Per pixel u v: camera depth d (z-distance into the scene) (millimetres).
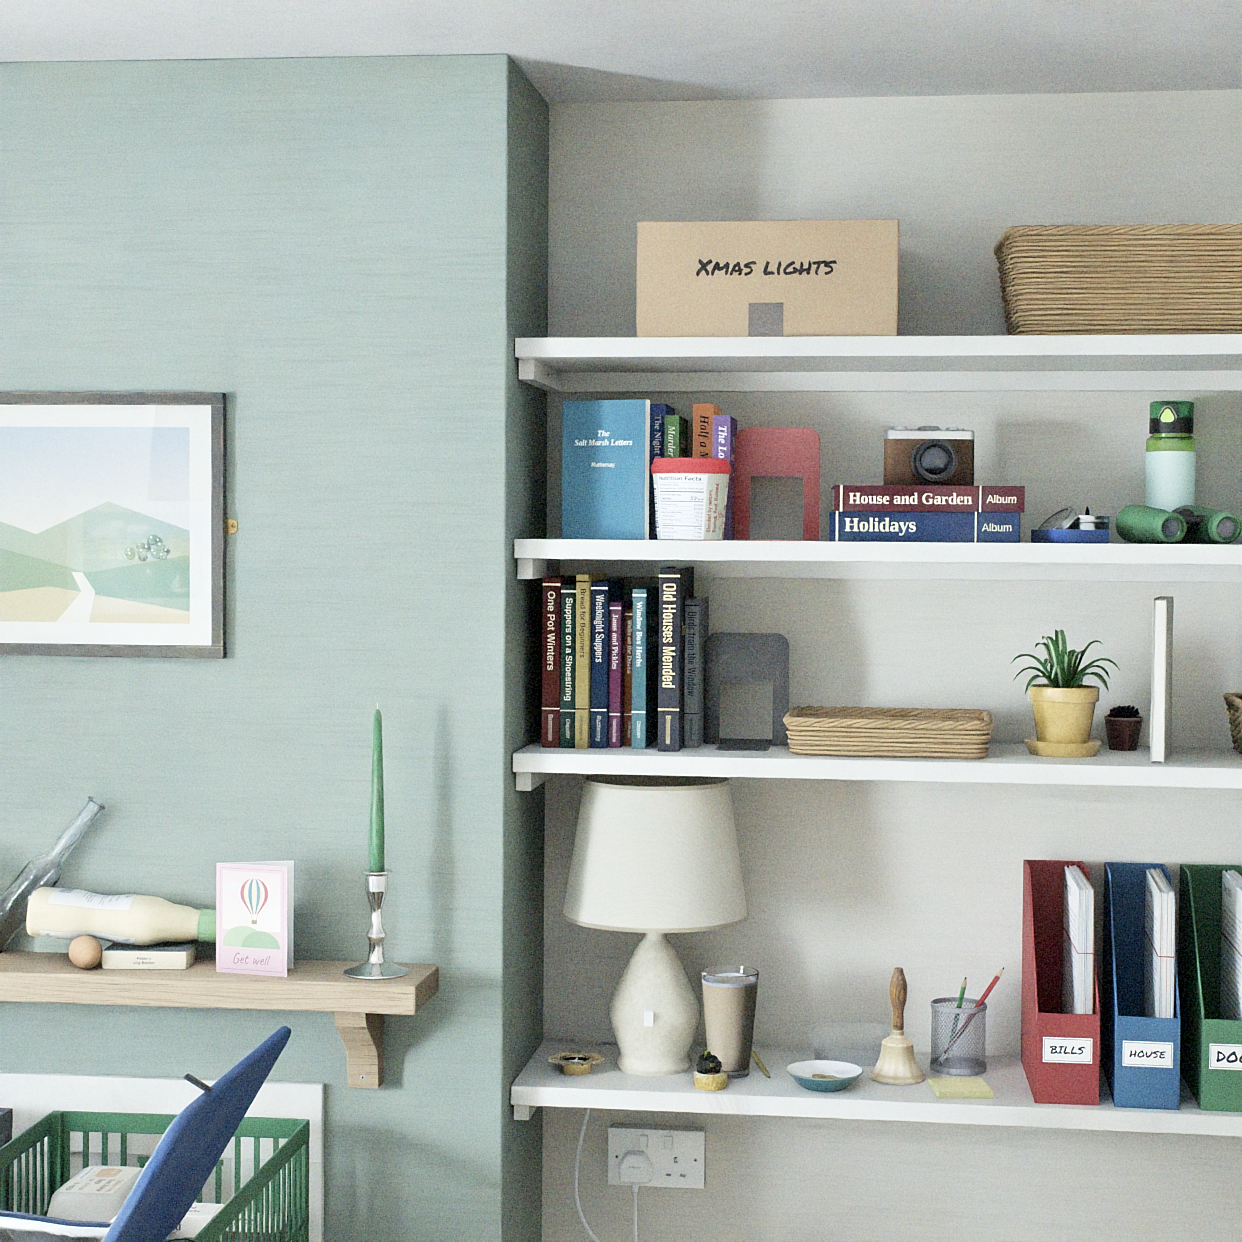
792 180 3299
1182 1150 3282
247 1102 2394
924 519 3028
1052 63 3040
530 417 3207
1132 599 3260
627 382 3322
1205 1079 3003
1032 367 3181
